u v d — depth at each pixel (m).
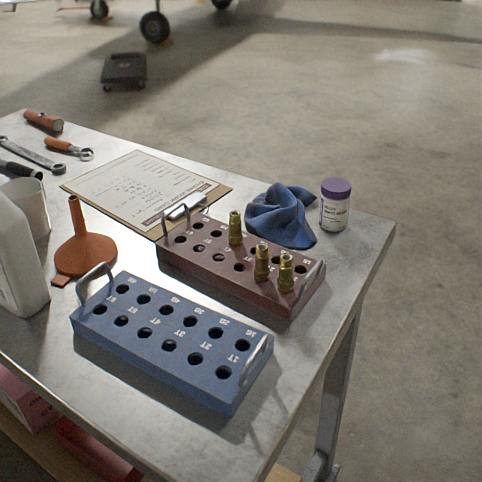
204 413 0.516
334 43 5.987
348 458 1.285
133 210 0.893
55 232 0.831
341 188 0.813
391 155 3.093
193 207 0.902
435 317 1.795
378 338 1.706
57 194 0.951
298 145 3.227
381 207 2.523
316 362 0.584
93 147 1.156
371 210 2.497
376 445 1.320
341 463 1.272
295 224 0.836
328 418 1.078
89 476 1.055
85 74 4.750
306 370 0.573
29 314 0.638
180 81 4.519
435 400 1.456
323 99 4.069
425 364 1.591
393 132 3.435
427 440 1.328
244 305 0.677
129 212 0.887
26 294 0.625
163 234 0.827
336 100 4.048
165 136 3.353
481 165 2.964
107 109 3.840
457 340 1.685
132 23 7.228
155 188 0.969
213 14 7.897
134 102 3.990
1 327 0.621
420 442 1.323
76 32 6.677
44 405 1.154
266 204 0.910
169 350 0.595
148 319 0.609
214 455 0.470
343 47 5.797
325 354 0.596
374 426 1.379
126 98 4.082
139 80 4.193
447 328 1.741
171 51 5.587
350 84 4.455
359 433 1.359
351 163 2.988
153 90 4.276
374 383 1.525
